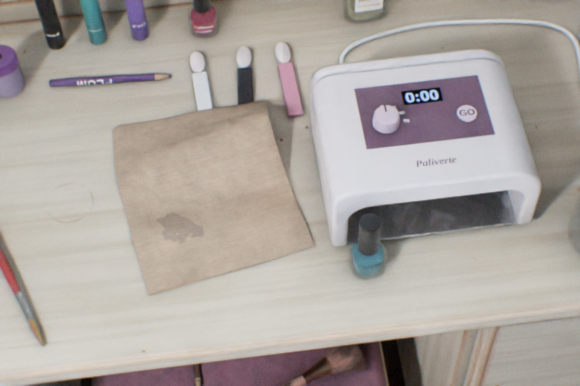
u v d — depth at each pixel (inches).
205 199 40.17
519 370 42.64
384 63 39.21
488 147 36.92
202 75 43.45
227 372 49.48
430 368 50.10
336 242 38.46
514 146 37.03
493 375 42.73
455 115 37.72
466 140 37.12
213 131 40.67
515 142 37.18
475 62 39.12
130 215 39.87
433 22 44.82
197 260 38.64
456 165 36.52
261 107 41.63
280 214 39.48
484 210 39.34
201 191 40.27
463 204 39.51
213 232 39.22
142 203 40.16
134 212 39.95
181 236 39.07
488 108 37.89
